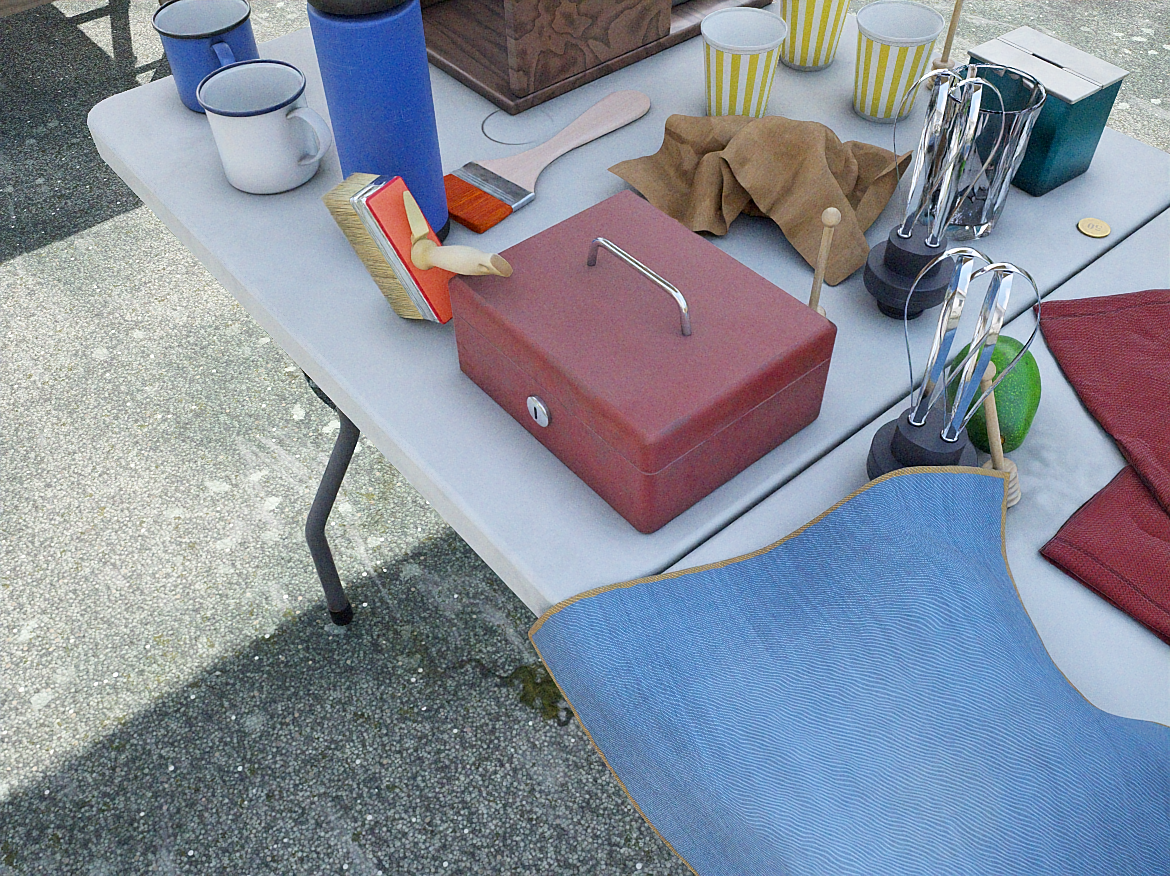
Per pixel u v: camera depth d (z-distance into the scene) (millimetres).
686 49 1048
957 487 601
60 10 2799
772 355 616
